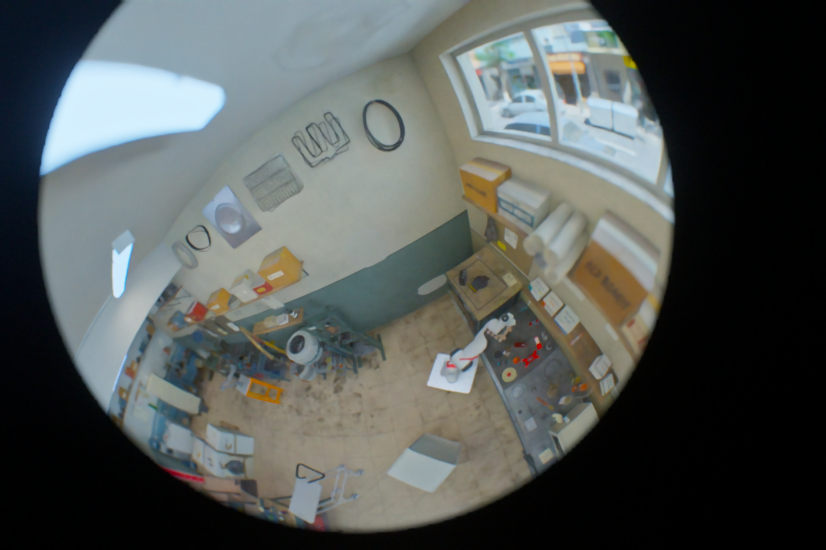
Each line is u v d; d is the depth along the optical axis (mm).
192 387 2223
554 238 466
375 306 2376
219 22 141
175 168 592
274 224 1611
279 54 426
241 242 1632
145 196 472
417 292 2365
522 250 1034
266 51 365
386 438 1056
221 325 2340
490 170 937
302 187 1493
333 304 2240
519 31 261
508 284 1222
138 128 152
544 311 671
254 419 1614
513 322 925
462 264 1730
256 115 881
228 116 628
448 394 1306
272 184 1414
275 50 388
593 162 280
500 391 867
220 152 990
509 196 781
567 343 372
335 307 2277
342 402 1772
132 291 765
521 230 766
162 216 900
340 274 1993
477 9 298
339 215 1657
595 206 298
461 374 1102
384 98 1236
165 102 178
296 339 2214
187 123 318
